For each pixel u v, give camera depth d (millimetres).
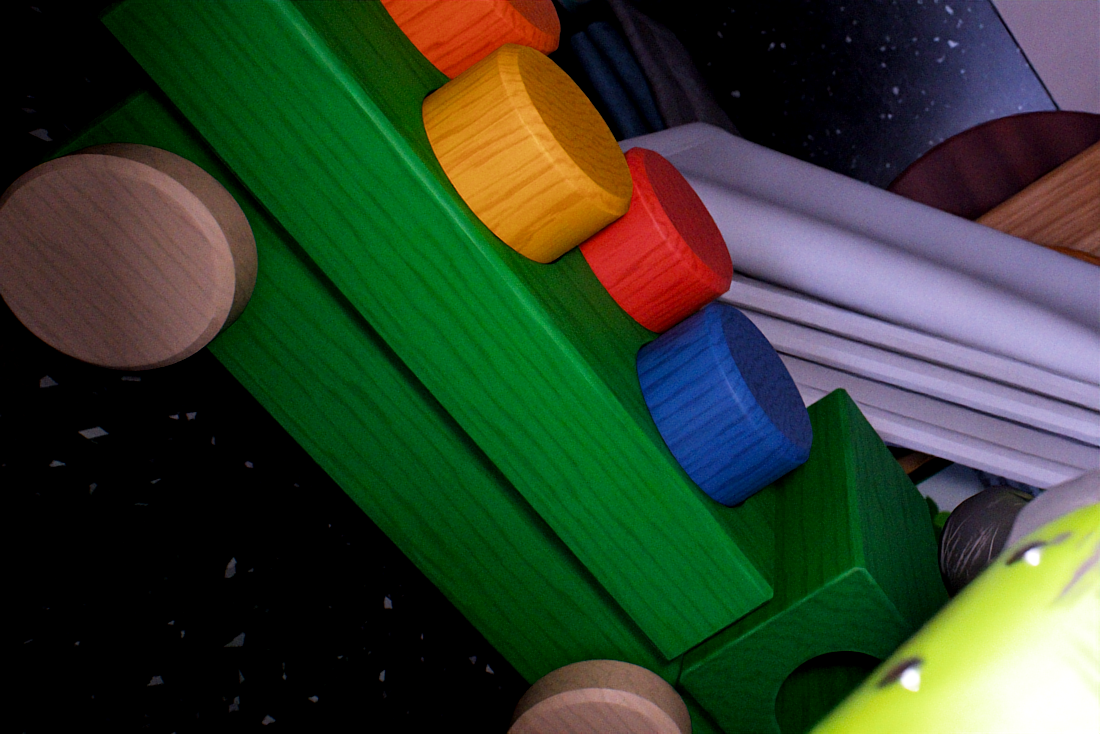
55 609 142
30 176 154
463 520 190
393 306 165
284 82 154
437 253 163
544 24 198
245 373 178
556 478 177
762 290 322
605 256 198
